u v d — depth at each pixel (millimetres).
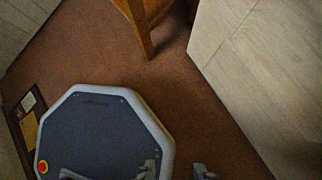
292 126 256
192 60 544
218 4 263
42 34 904
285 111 254
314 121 226
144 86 614
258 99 303
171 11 414
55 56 845
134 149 357
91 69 734
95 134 407
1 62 951
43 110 850
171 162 327
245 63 283
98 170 396
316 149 235
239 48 282
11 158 856
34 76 913
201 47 414
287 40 199
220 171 489
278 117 276
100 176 392
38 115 866
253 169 454
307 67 194
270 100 272
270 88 261
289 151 300
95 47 731
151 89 601
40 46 905
